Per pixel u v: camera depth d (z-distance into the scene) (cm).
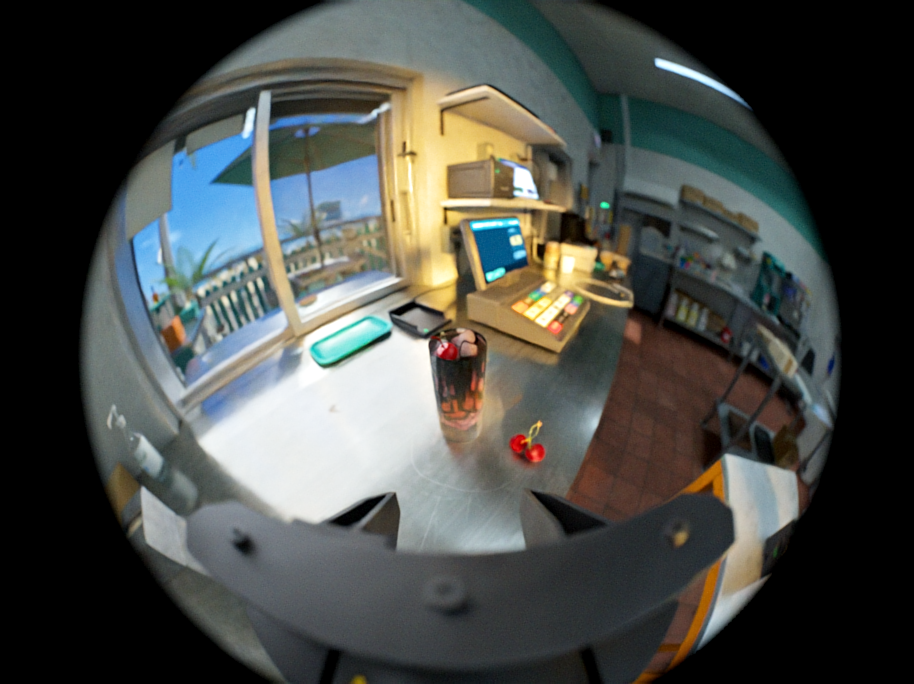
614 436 126.7
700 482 23.1
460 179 59.4
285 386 41.3
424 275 83.7
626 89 100.9
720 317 183.6
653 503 83.9
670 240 213.5
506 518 22.8
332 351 50.8
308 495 23.8
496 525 22.2
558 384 40.9
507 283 60.7
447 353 23.1
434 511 23.9
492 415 35.9
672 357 189.4
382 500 7.8
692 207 163.0
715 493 17.4
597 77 102.5
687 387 151.9
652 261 224.8
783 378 31.8
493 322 55.7
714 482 19.1
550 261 100.8
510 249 61.3
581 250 98.1
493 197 57.5
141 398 15.1
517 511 23.4
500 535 21.1
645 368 178.4
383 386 41.7
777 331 110.2
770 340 49.2
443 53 31.6
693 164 122.9
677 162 140.2
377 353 50.1
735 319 176.8
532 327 49.2
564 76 80.4
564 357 47.3
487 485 26.6
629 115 139.9
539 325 49.6
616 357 46.7
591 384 40.3
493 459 29.7
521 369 44.7
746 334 166.1
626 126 152.9
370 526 5.8
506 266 60.4
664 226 206.0
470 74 44.2
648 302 254.2
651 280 237.7
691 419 123.8
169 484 14.7
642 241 245.1
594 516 6.0
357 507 7.3
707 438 105.4
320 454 29.4
